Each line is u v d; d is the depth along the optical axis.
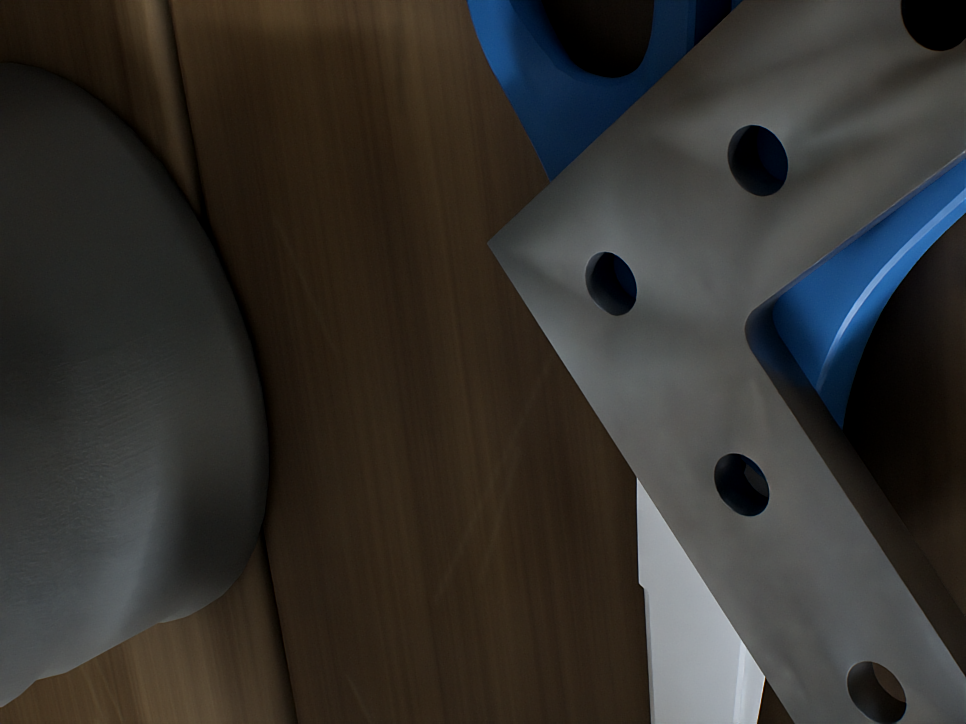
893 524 0.155
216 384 0.217
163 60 0.216
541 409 0.192
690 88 0.151
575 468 0.191
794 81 0.144
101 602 0.216
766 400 0.156
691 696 0.183
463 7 0.181
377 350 0.206
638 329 0.163
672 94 0.152
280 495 0.228
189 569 0.226
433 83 0.187
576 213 0.164
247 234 0.215
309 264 0.209
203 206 0.222
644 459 0.168
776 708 0.184
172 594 0.228
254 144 0.209
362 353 0.208
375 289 0.203
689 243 0.156
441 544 0.210
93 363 0.206
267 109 0.205
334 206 0.203
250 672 0.245
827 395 0.160
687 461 0.164
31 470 0.201
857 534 0.154
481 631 0.210
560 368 0.188
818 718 0.164
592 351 0.168
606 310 0.165
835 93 0.142
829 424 0.156
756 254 0.152
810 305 0.155
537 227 0.167
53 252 0.207
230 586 0.241
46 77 0.226
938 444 0.160
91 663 0.272
